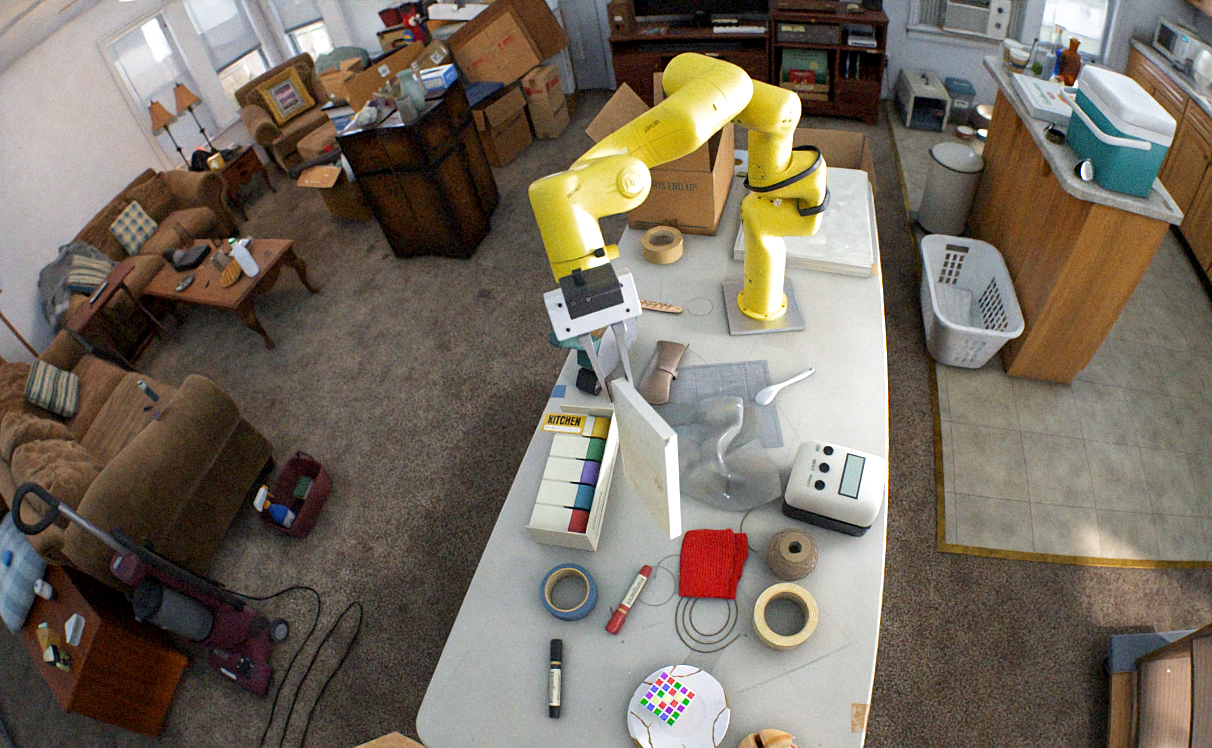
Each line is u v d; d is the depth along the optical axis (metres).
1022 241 1.770
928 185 2.317
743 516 0.968
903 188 2.735
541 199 0.622
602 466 0.991
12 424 1.518
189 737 1.362
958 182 2.151
